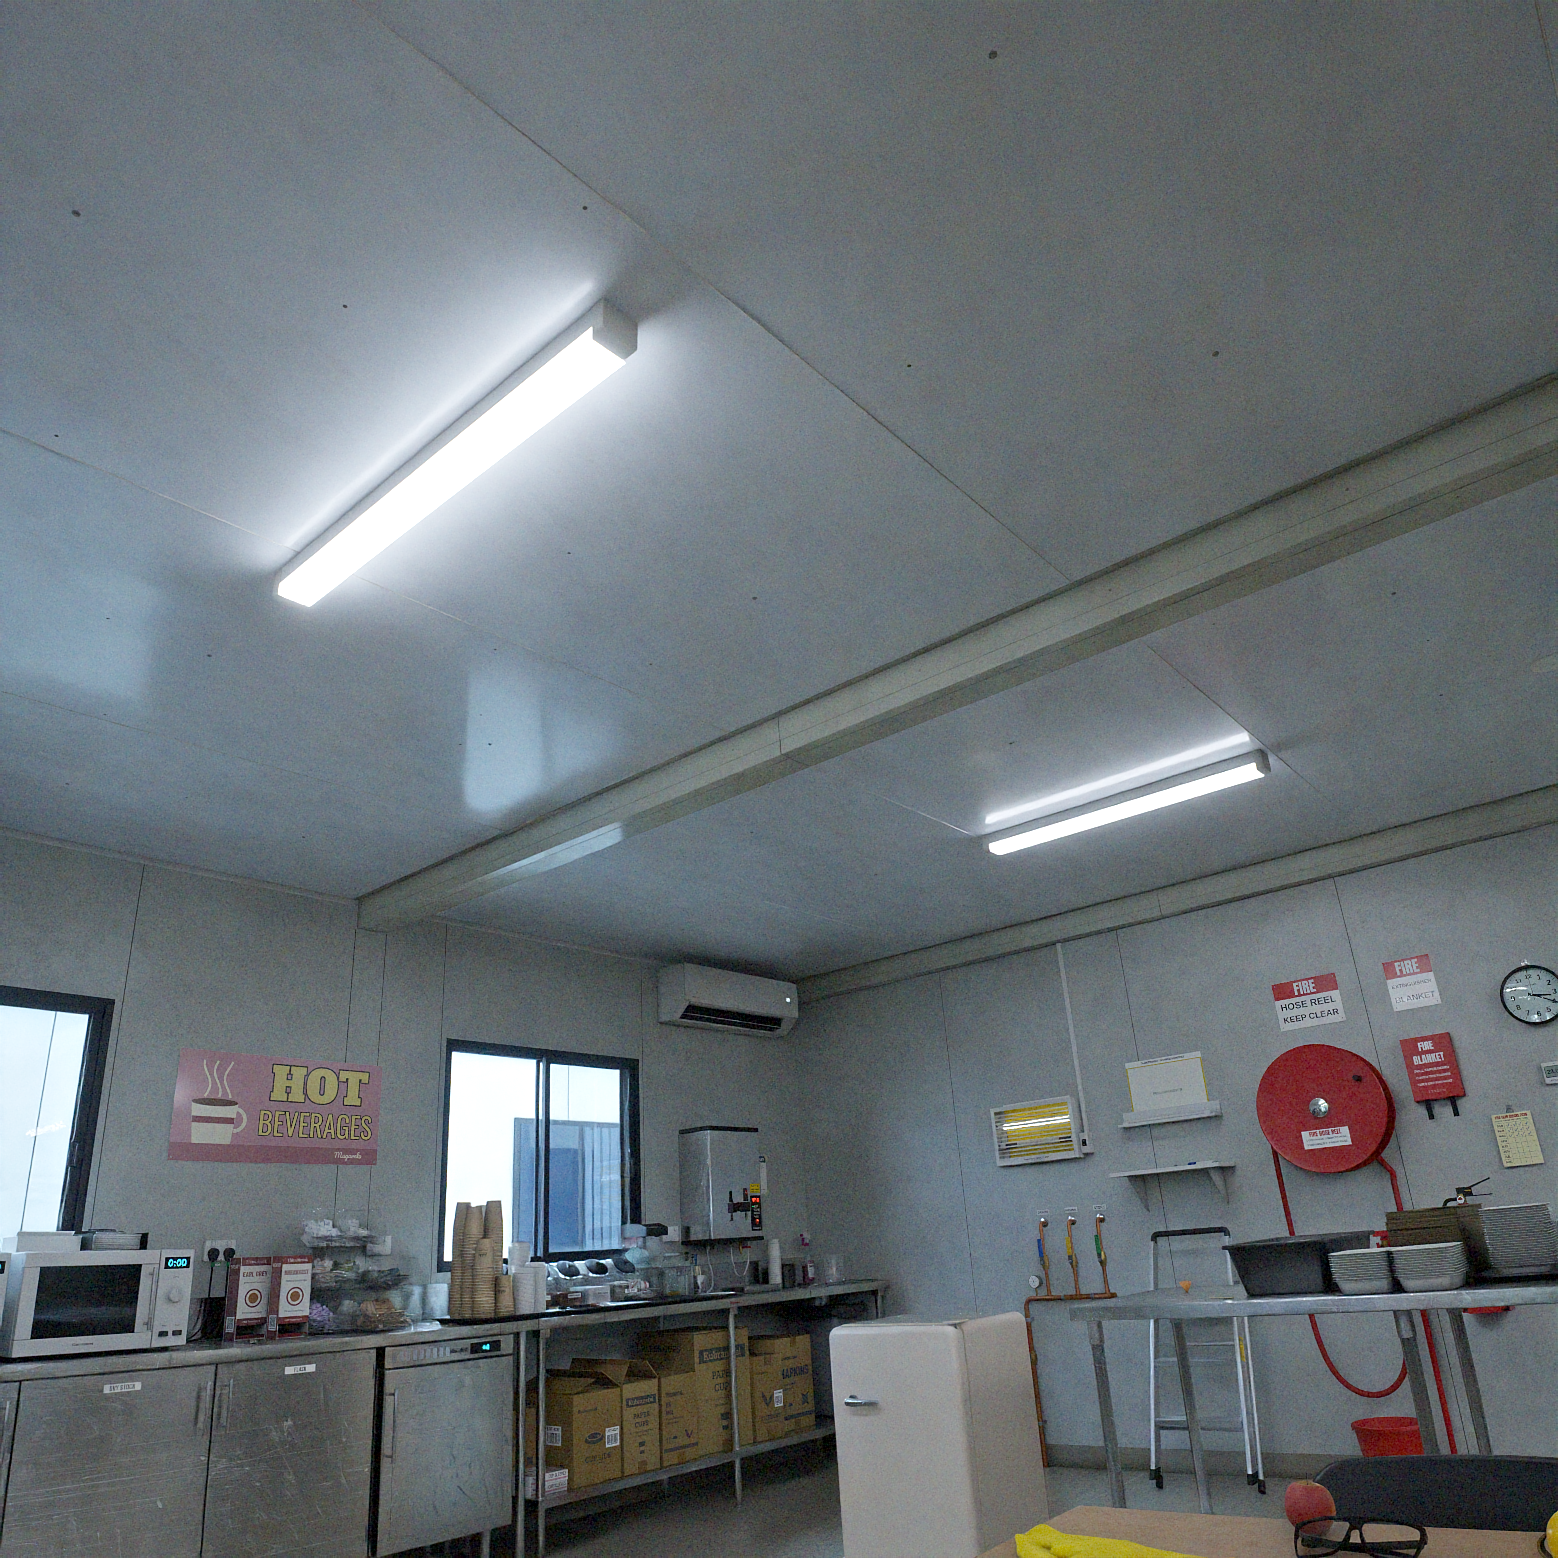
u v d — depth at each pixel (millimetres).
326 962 4821
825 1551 4145
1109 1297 5333
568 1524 4807
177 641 2901
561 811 4180
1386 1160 4764
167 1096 4155
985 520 2645
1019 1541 1380
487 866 4413
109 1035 4058
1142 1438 5116
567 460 2348
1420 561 2919
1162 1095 5478
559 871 4832
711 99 1614
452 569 2690
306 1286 4047
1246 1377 4672
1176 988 5579
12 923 3919
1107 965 5853
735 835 4550
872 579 2852
